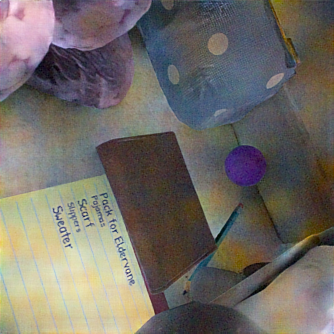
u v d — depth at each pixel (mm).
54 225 202
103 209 230
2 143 201
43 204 201
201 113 297
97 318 204
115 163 228
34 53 122
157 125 306
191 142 335
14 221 186
